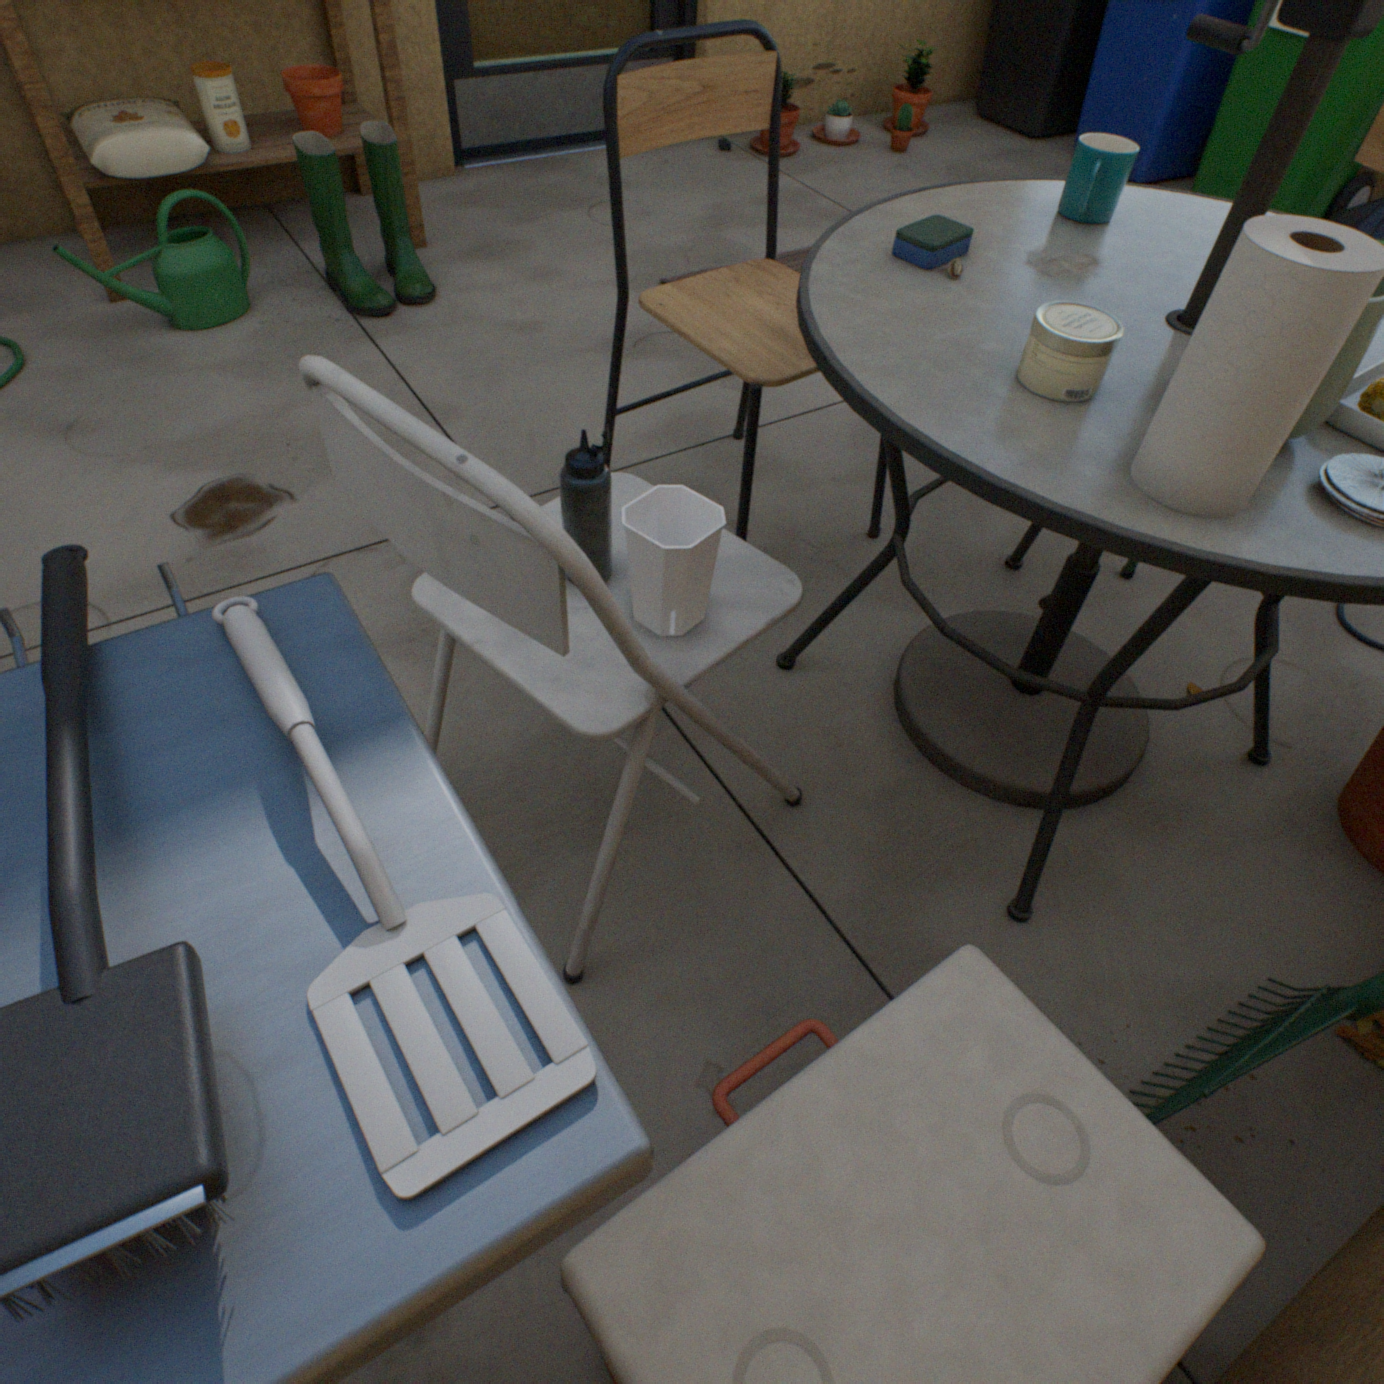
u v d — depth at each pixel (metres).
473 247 2.860
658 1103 1.183
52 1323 0.284
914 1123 0.817
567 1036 0.347
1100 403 1.009
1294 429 0.926
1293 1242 1.118
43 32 2.457
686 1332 0.704
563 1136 0.329
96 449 2.046
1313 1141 1.199
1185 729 1.675
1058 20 3.566
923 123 3.895
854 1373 0.694
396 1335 0.299
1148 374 1.060
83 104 2.491
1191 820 1.537
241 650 0.448
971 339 1.092
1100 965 1.349
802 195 3.314
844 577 1.904
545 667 1.059
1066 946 1.367
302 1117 0.328
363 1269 0.298
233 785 0.421
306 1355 0.283
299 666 0.472
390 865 0.398
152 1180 0.271
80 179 2.287
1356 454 0.937
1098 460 0.932
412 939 0.372
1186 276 1.252
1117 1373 0.703
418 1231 0.306
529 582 0.803
